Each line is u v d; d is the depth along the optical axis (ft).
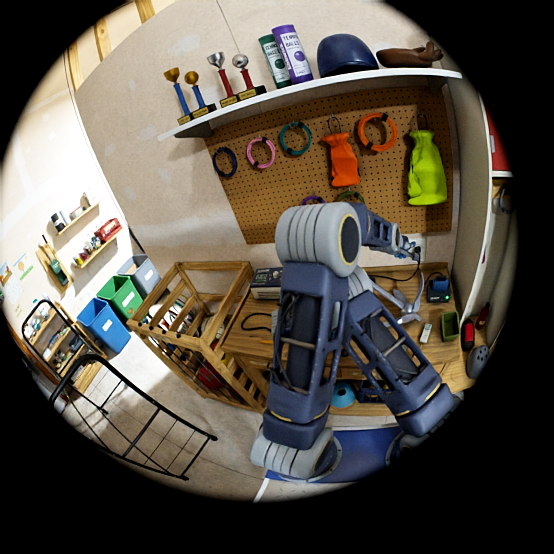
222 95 3.122
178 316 5.501
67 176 7.975
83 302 8.364
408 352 2.461
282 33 1.925
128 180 4.774
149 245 5.779
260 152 3.370
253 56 2.656
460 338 3.259
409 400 0.822
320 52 1.896
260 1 2.106
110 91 3.626
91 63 6.510
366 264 3.847
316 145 3.028
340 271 0.995
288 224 1.106
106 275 9.575
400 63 1.579
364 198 3.181
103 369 7.538
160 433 4.955
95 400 6.175
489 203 1.589
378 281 3.633
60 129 7.361
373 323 1.188
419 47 1.640
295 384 1.001
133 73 3.281
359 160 2.920
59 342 6.240
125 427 5.151
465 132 1.839
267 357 3.239
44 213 7.025
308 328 1.025
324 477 1.052
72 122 7.873
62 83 6.222
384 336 1.124
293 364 1.031
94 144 4.562
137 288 9.863
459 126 1.980
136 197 4.974
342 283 1.053
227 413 5.269
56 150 7.345
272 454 0.936
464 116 1.706
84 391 6.532
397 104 2.317
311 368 0.996
